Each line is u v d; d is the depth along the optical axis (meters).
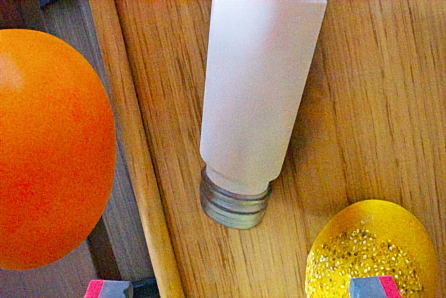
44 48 0.202
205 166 0.265
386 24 0.243
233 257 0.293
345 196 0.267
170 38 0.277
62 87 0.195
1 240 0.190
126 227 1.166
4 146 0.180
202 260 0.300
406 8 0.239
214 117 0.233
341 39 0.251
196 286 0.304
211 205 0.248
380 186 0.260
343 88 0.256
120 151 1.130
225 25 0.216
